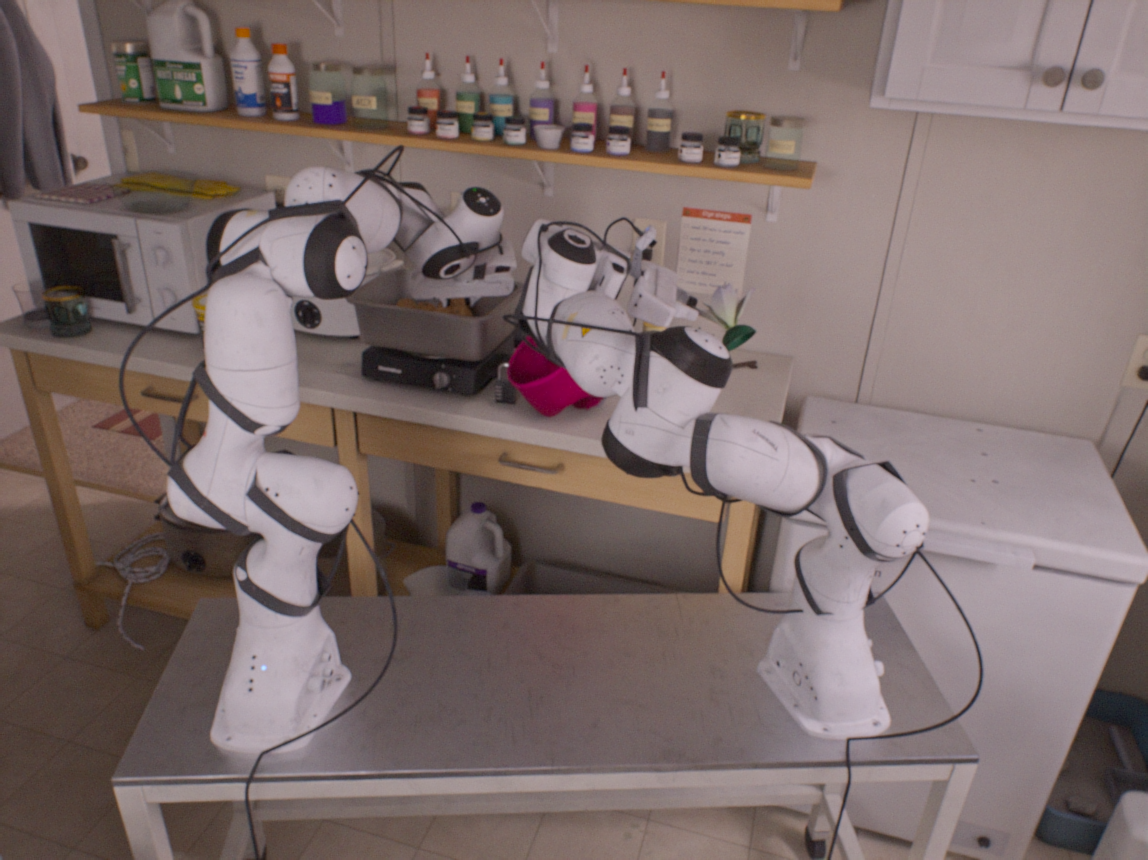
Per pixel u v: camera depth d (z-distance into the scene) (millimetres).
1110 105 1461
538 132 1876
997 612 1616
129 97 2166
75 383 2056
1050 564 1542
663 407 1119
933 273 1942
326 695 1315
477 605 1532
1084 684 1630
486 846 1903
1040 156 1786
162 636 2438
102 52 2277
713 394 1128
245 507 1157
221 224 1140
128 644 2404
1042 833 1962
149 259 1956
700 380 1103
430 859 1869
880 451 1795
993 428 1914
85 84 3539
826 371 2109
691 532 2416
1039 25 1447
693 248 2069
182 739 1241
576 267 1410
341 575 2248
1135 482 2015
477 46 2010
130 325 2077
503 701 1334
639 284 1475
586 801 1775
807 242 1990
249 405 1105
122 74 2143
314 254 1093
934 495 1648
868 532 1183
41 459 2204
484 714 1309
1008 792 1784
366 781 1215
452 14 1994
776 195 1961
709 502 1709
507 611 1521
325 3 2066
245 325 1071
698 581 2480
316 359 1951
